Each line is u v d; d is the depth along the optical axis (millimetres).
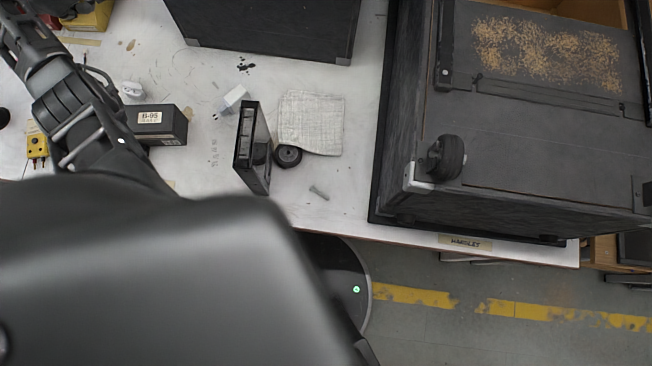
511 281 1560
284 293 75
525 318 1523
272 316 74
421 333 1509
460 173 523
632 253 813
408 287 1554
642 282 1351
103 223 85
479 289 1552
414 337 1505
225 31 840
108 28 938
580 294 1546
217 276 76
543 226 660
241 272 76
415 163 526
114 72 906
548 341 1500
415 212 713
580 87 561
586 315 1524
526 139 539
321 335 73
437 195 552
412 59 633
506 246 808
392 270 1571
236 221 80
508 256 803
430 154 491
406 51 711
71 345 72
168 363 72
